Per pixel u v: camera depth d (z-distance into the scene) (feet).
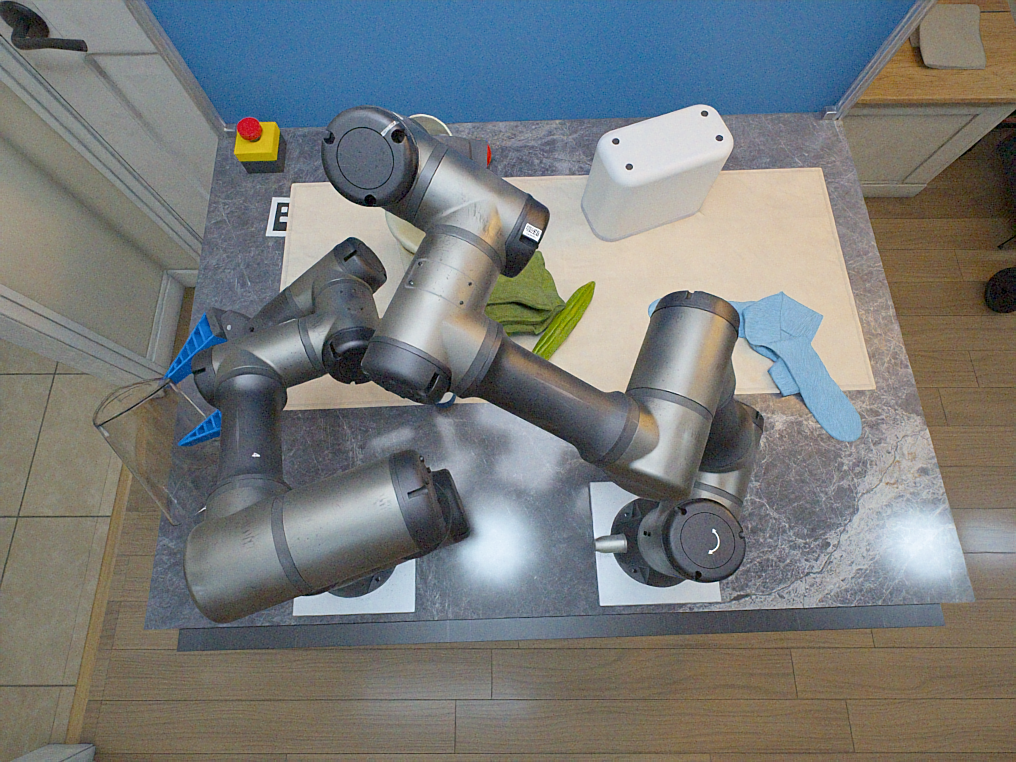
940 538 2.499
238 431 1.394
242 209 3.060
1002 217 5.980
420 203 1.189
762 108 3.198
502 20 2.605
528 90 3.016
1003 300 5.457
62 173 4.047
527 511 2.547
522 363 1.196
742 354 2.776
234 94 2.978
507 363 1.178
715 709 4.549
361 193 1.121
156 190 4.251
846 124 5.062
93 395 5.417
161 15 2.526
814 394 2.686
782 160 3.140
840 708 4.546
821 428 2.659
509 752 4.463
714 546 1.822
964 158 6.220
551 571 2.465
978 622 4.740
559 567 2.470
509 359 1.182
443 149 1.184
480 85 2.972
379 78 2.906
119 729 4.530
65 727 4.537
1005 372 5.435
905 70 4.691
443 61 2.816
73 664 4.681
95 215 4.549
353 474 1.202
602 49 2.777
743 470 1.948
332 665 4.667
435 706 4.568
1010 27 4.832
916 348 5.518
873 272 2.916
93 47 3.022
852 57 2.873
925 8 2.562
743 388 2.720
